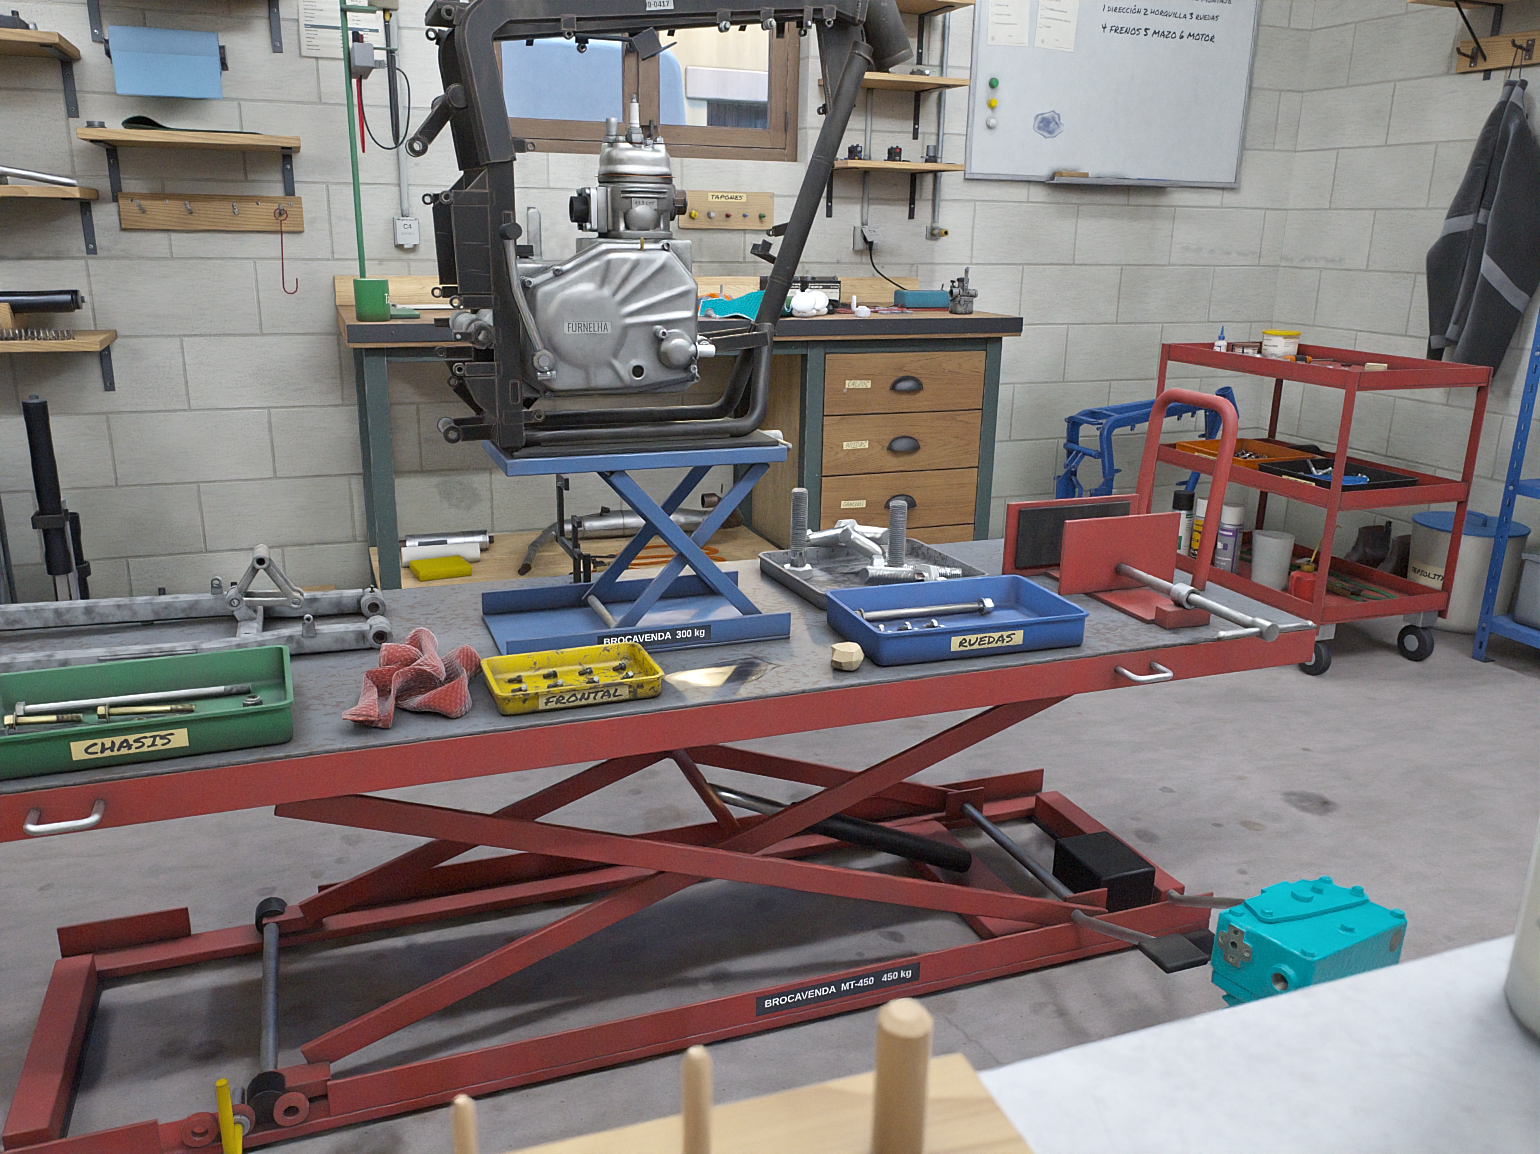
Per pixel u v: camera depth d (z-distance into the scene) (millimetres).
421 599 1863
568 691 1445
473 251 1433
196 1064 1648
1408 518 4014
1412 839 2325
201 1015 1749
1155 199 4182
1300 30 4206
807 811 1721
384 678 1465
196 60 2963
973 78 3805
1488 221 3541
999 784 2384
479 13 1374
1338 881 2169
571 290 1471
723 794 1867
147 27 3014
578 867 2101
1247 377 4531
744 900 2072
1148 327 4314
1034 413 4241
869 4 1607
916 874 2166
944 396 3405
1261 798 2482
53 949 1898
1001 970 1851
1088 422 3914
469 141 1576
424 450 3532
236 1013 1754
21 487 3188
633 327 1512
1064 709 2923
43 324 3107
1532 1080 382
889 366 3319
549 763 1435
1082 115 3979
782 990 1712
